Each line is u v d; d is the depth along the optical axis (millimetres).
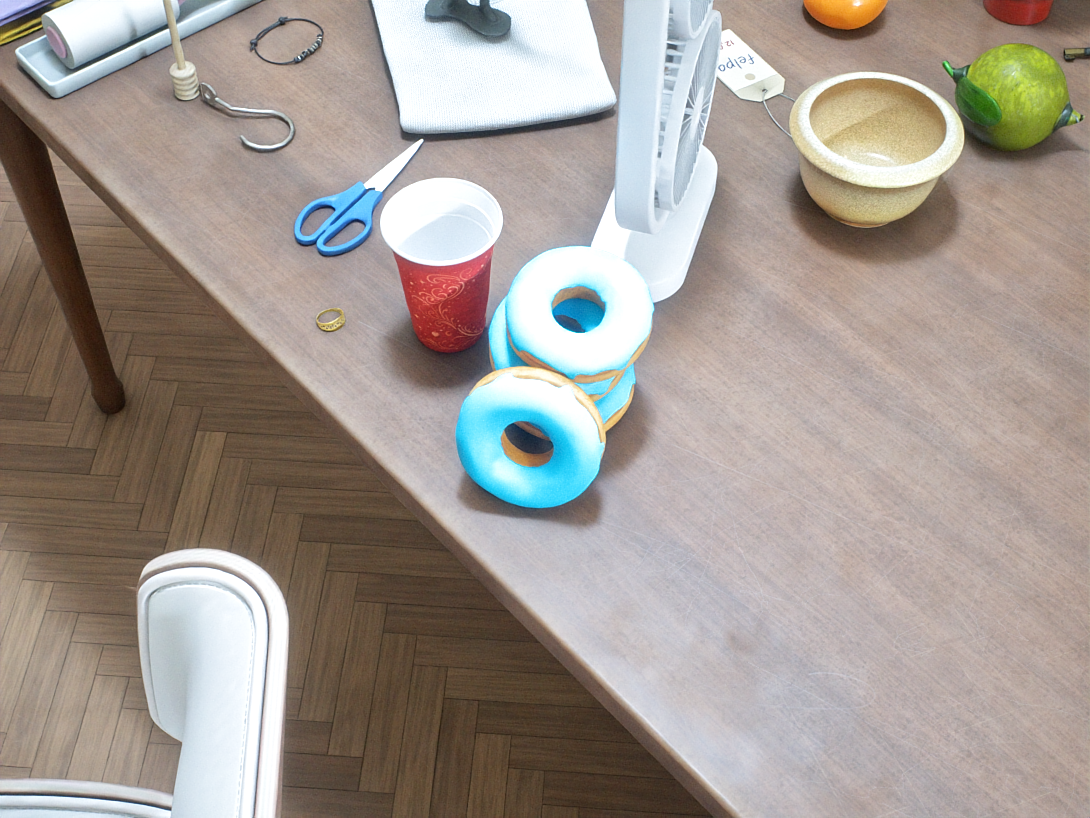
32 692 1751
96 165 1204
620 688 916
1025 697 911
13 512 1907
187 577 832
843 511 995
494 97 1231
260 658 791
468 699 1743
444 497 1004
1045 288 1117
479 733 1717
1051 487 1006
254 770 749
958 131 1111
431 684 1755
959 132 1111
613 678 920
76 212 2237
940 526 987
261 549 1871
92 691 1752
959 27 1305
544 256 990
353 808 1662
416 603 1822
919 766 884
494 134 1224
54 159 2308
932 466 1017
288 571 1851
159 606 852
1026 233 1152
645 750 1702
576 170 1197
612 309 970
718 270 1130
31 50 1277
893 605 951
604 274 981
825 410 1047
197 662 840
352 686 1754
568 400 939
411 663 1772
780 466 1018
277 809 783
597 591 958
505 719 1727
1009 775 880
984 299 1110
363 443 1033
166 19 1286
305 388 1064
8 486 1932
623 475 1014
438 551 1868
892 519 991
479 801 1666
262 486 1929
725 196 1178
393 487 1028
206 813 756
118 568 1855
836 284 1120
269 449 1966
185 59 1284
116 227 2218
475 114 1214
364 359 1078
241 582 824
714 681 919
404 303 1111
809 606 951
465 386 1062
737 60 1277
